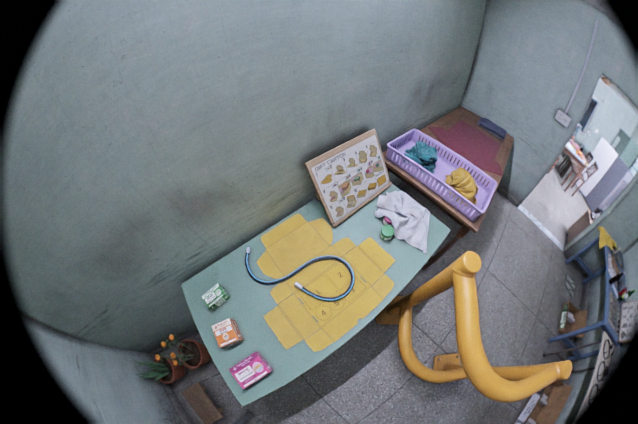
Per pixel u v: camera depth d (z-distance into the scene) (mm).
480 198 1007
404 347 834
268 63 503
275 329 645
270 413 757
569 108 857
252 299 726
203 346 983
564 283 1083
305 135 795
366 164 1017
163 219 542
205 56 369
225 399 778
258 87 536
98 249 356
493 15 1011
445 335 1120
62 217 209
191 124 458
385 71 849
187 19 270
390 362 1041
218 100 475
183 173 522
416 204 1047
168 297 733
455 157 1145
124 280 487
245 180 723
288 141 755
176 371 753
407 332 890
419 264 821
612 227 605
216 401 747
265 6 369
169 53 296
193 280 754
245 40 410
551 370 185
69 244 243
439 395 789
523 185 1712
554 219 1693
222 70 427
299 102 673
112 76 215
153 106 346
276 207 946
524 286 1233
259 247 893
